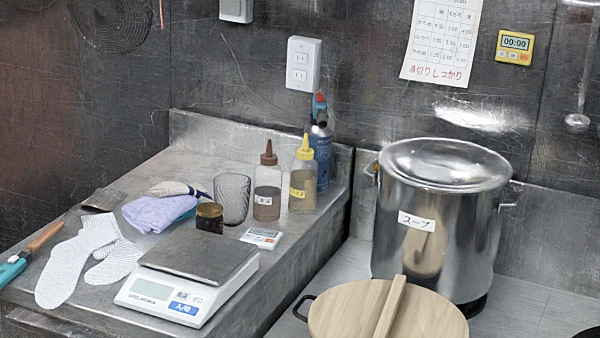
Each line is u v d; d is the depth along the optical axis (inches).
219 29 88.13
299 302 71.70
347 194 87.36
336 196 85.08
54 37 96.30
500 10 76.83
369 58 83.12
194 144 92.37
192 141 92.33
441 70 80.21
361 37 82.66
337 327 67.94
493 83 79.41
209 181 86.50
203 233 72.07
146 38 91.81
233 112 91.00
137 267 68.20
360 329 67.87
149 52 92.29
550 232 81.10
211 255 69.00
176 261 67.90
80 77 96.91
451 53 79.72
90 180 101.70
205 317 64.38
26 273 69.78
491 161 76.22
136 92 94.77
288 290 78.02
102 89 96.35
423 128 83.58
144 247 74.42
